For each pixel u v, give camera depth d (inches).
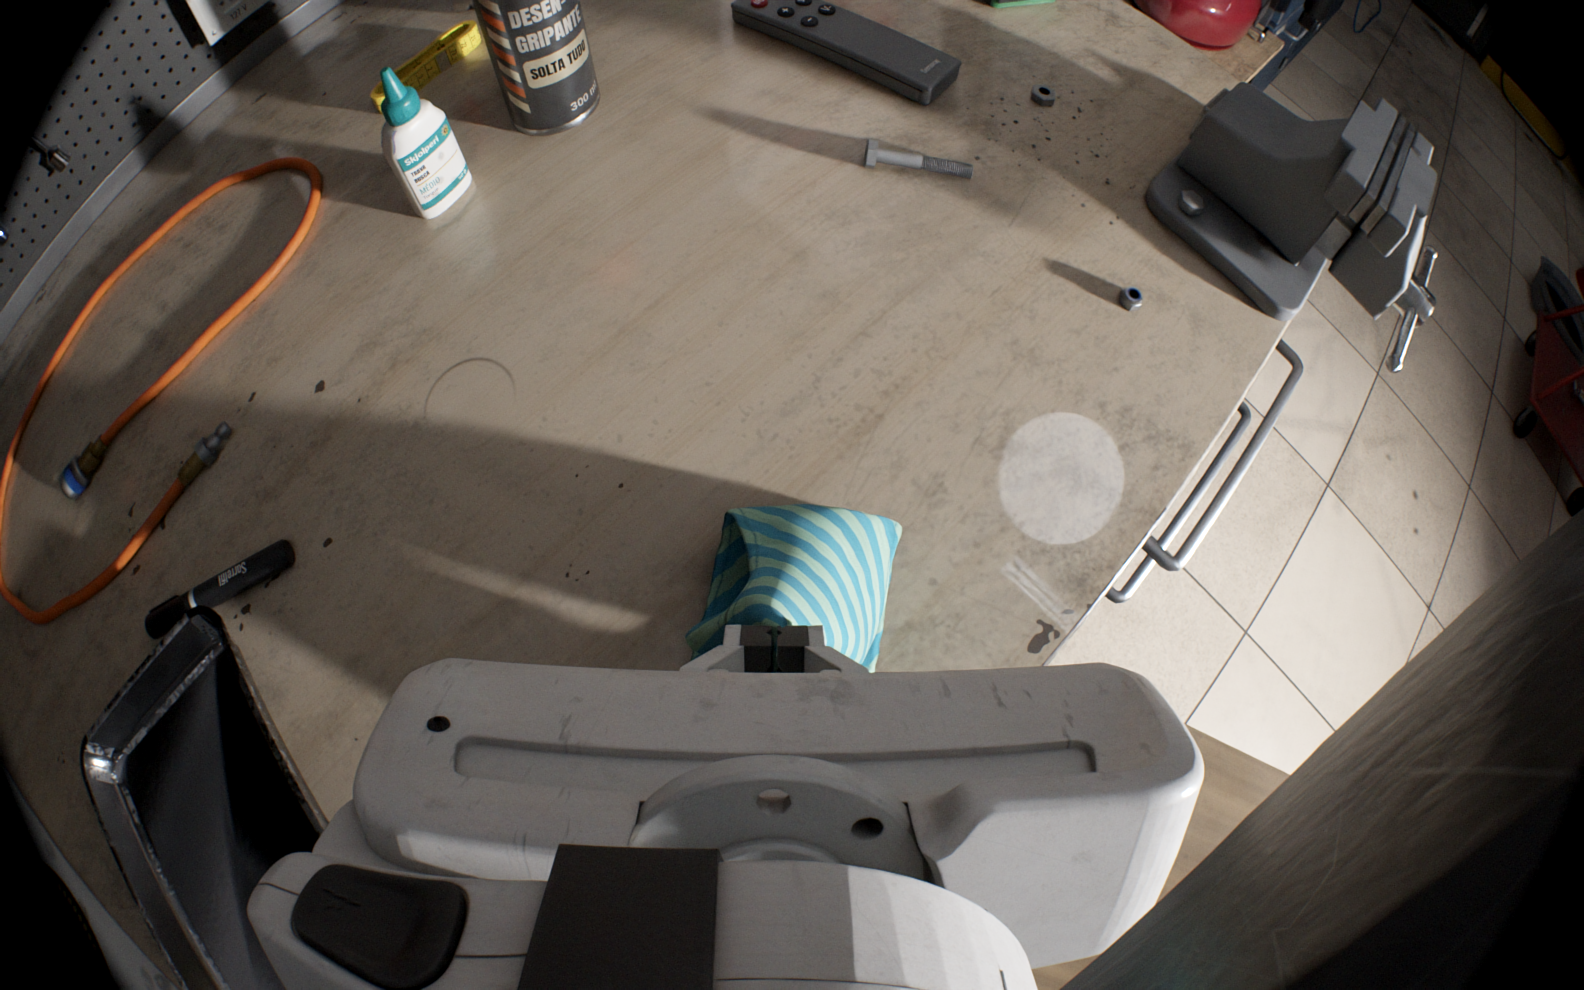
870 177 17.50
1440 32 90.42
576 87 17.09
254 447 14.86
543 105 17.02
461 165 16.71
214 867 11.31
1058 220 17.23
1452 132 74.71
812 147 17.83
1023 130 18.34
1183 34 40.71
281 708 12.83
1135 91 19.34
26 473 14.47
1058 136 18.33
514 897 3.66
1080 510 14.65
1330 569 50.04
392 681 13.19
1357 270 14.77
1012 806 5.09
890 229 16.93
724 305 16.12
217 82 19.47
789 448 15.00
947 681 7.56
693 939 3.09
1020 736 6.58
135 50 14.91
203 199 17.69
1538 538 51.04
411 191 16.00
